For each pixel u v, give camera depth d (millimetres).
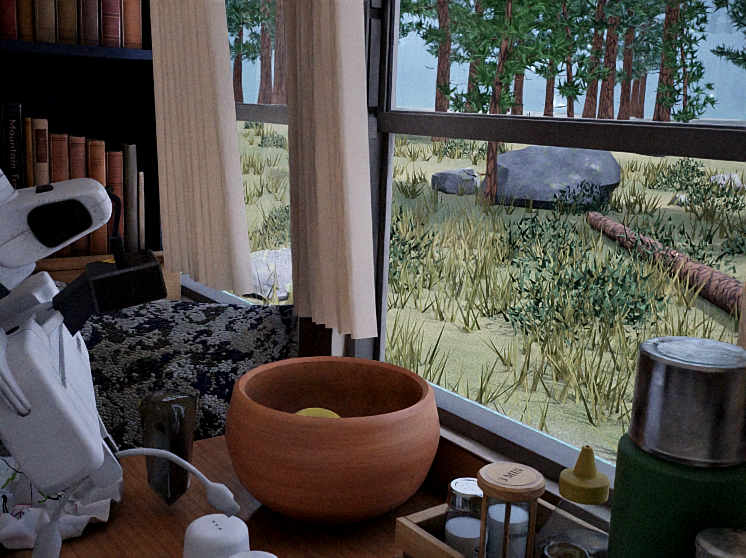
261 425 771
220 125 1184
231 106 1185
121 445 1171
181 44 1244
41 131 1317
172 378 1135
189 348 1133
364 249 951
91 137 1553
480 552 659
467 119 898
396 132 1000
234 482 912
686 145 689
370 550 784
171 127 1309
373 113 1029
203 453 983
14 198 476
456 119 912
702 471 470
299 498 767
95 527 806
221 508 573
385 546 792
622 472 501
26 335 449
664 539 479
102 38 1351
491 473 656
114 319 1171
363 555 775
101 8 1342
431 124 947
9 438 422
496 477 649
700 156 679
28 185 1322
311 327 1101
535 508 645
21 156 1312
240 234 1212
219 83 1175
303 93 979
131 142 1522
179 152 1318
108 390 1165
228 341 1130
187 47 1225
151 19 1302
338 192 950
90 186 483
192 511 844
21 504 827
